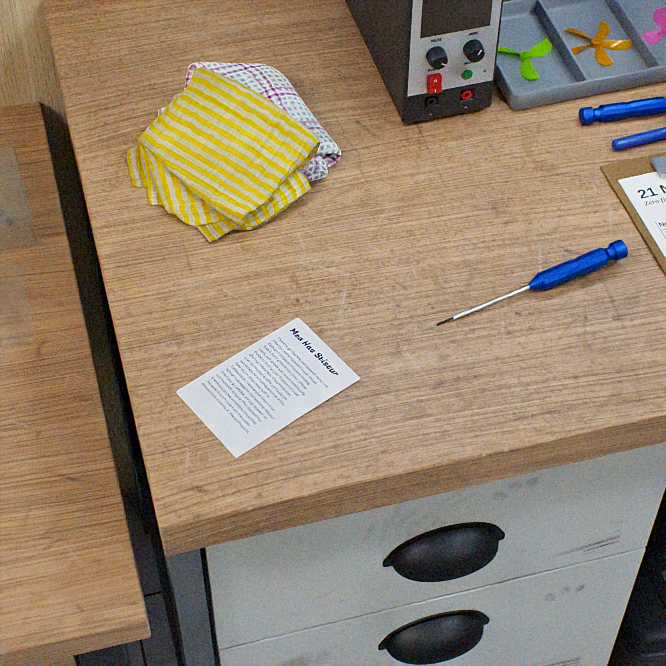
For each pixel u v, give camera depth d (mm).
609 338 1088
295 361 1071
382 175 1199
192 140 1179
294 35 1315
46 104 1443
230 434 1029
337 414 1041
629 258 1140
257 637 1201
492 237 1154
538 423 1037
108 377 1794
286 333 1088
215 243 1149
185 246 1147
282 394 1051
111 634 1072
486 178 1197
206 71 1184
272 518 1009
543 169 1204
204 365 1070
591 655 1412
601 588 1304
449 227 1161
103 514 1127
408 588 1205
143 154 1205
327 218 1167
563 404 1048
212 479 1005
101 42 1307
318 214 1170
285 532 1085
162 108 1238
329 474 1008
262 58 1294
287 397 1050
